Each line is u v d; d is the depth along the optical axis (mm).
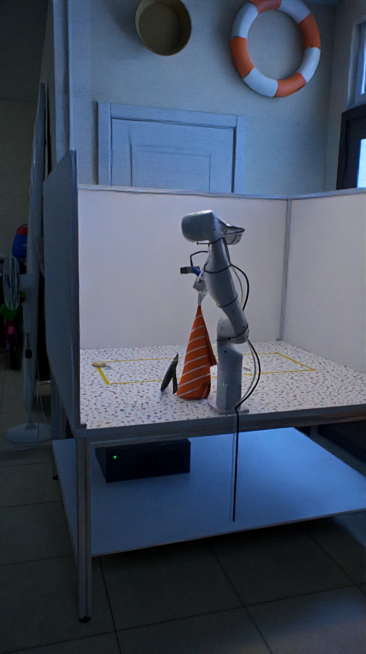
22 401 4208
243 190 3379
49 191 2255
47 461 3127
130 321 2925
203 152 3271
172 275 2955
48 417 3863
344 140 3284
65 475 2444
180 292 2988
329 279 2751
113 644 1754
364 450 3200
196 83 3182
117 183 3158
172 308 2990
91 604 1842
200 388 2059
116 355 2742
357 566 2205
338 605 1968
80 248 2766
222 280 1714
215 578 2103
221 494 2303
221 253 1674
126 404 1963
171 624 1850
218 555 2254
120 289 2874
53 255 2173
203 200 2934
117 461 2377
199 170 3288
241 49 3122
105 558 2213
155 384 2233
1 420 3778
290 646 1766
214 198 2952
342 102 3313
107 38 2993
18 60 4568
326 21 3347
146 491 2312
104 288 2845
